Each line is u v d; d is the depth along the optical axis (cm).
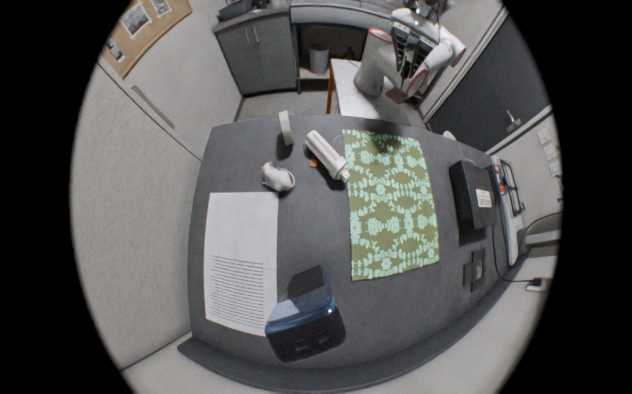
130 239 11.0
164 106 44.5
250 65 107.1
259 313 23.0
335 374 17.9
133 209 12.4
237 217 28.1
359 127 34.9
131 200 11.9
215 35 68.3
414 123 145.1
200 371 11.9
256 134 33.8
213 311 22.0
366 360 20.1
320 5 62.0
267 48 94.4
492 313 13.3
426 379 10.8
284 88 147.1
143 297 11.1
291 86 139.1
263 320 22.6
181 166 26.9
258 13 62.3
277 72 120.5
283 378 16.5
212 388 9.8
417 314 22.6
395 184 30.5
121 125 7.9
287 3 69.5
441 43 25.6
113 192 7.7
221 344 19.8
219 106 102.8
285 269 25.8
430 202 29.6
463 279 23.7
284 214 28.6
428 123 141.2
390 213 28.7
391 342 21.1
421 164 32.4
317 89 152.4
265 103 145.5
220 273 24.7
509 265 22.1
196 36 49.6
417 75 26.8
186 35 40.9
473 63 50.8
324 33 118.1
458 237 27.3
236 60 97.9
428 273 25.2
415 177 31.2
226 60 95.7
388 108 46.7
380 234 27.5
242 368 16.5
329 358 20.6
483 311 15.8
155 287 15.0
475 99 63.4
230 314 22.3
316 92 150.7
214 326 21.0
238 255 26.0
